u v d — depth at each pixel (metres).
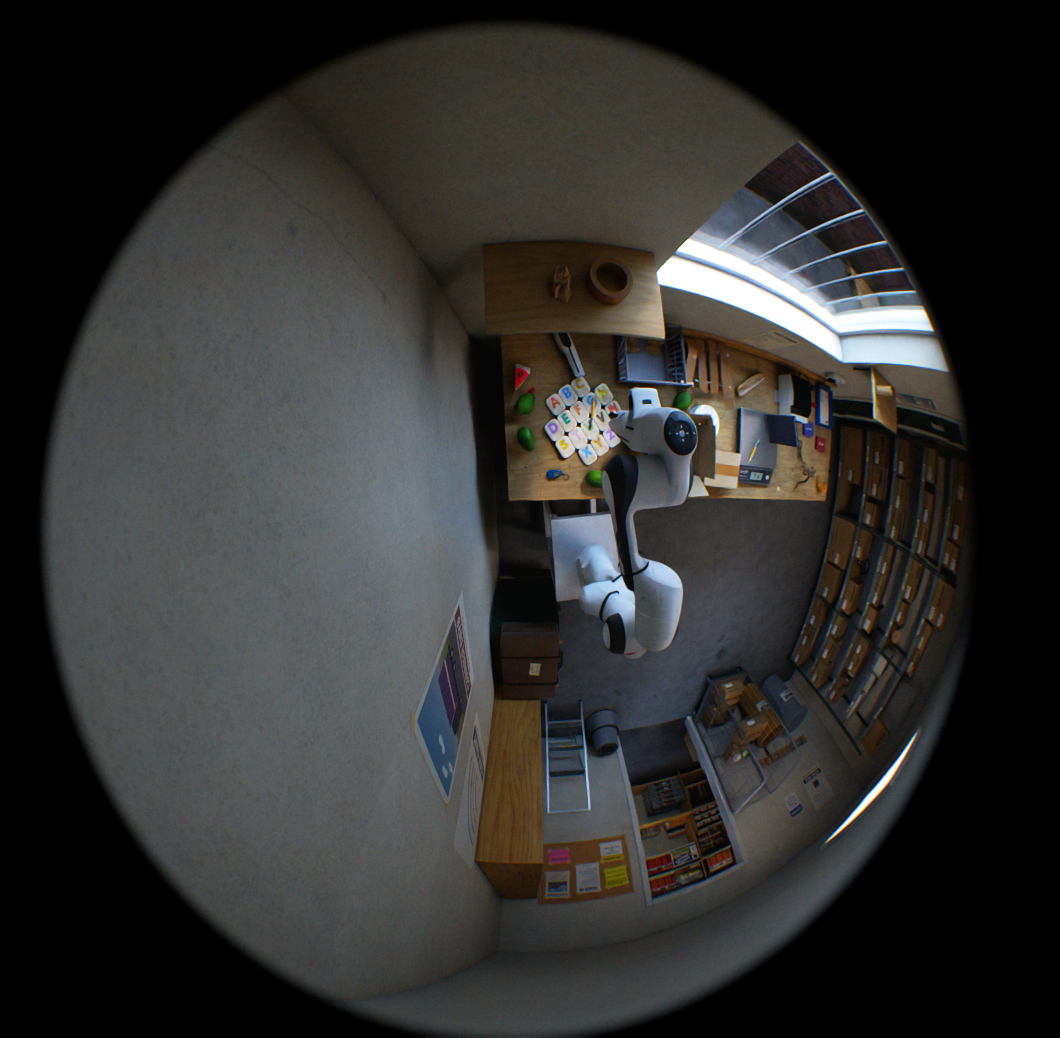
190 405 0.112
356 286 0.315
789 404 0.970
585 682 2.737
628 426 0.571
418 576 0.622
